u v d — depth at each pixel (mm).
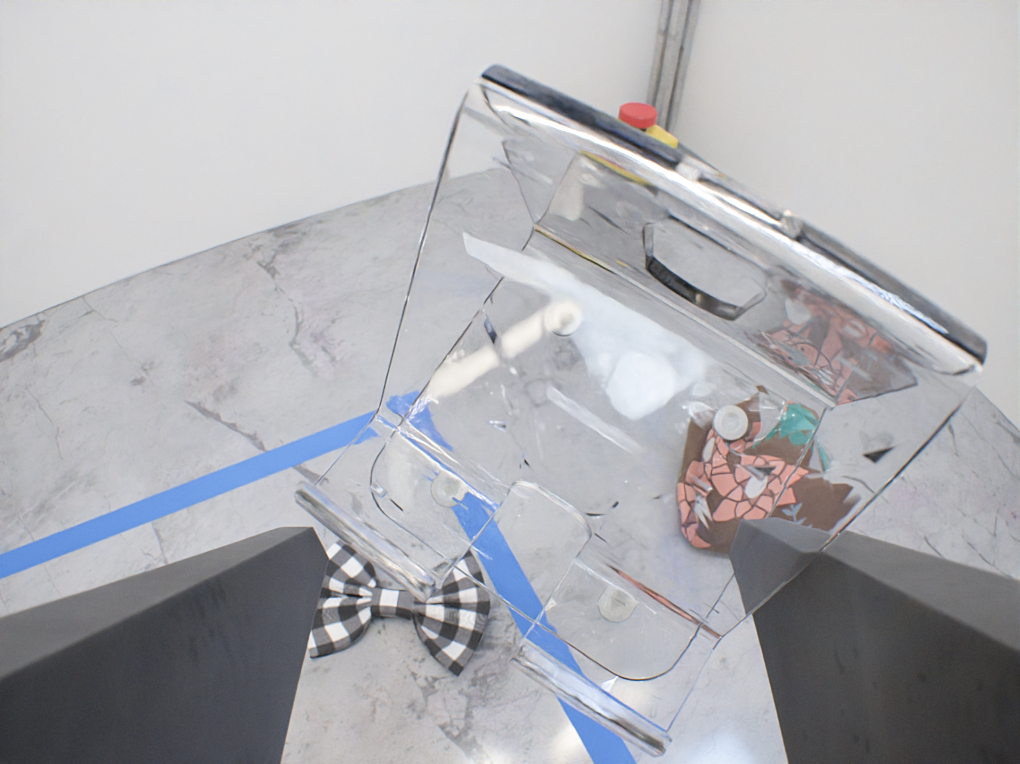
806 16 461
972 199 391
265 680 75
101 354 451
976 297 418
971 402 432
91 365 443
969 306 427
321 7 434
